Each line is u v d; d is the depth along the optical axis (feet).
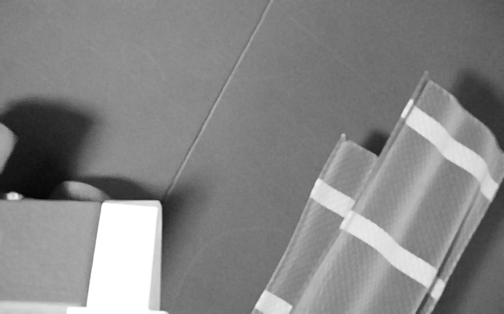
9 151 4.137
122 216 0.414
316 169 5.470
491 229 6.145
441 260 5.385
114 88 4.844
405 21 5.585
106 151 4.879
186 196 5.124
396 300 5.321
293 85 5.313
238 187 5.259
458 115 5.334
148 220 0.413
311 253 5.184
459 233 5.509
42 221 0.411
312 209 5.145
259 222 5.355
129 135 4.921
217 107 5.123
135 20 4.837
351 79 5.480
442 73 5.768
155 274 0.398
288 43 5.257
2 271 0.392
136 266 0.395
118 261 0.397
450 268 5.520
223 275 5.305
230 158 5.208
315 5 5.296
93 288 0.386
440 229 5.356
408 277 5.328
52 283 0.388
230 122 5.173
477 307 6.198
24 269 0.393
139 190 4.995
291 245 5.113
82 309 0.379
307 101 5.371
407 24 5.595
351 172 5.209
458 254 5.530
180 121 5.038
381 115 5.615
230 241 5.290
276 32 5.212
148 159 4.990
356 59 5.474
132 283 0.389
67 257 0.398
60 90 4.720
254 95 5.213
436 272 5.399
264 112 5.258
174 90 4.995
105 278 0.390
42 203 0.419
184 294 5.213
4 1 4.528
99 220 0.415
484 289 6.200
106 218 0.414
